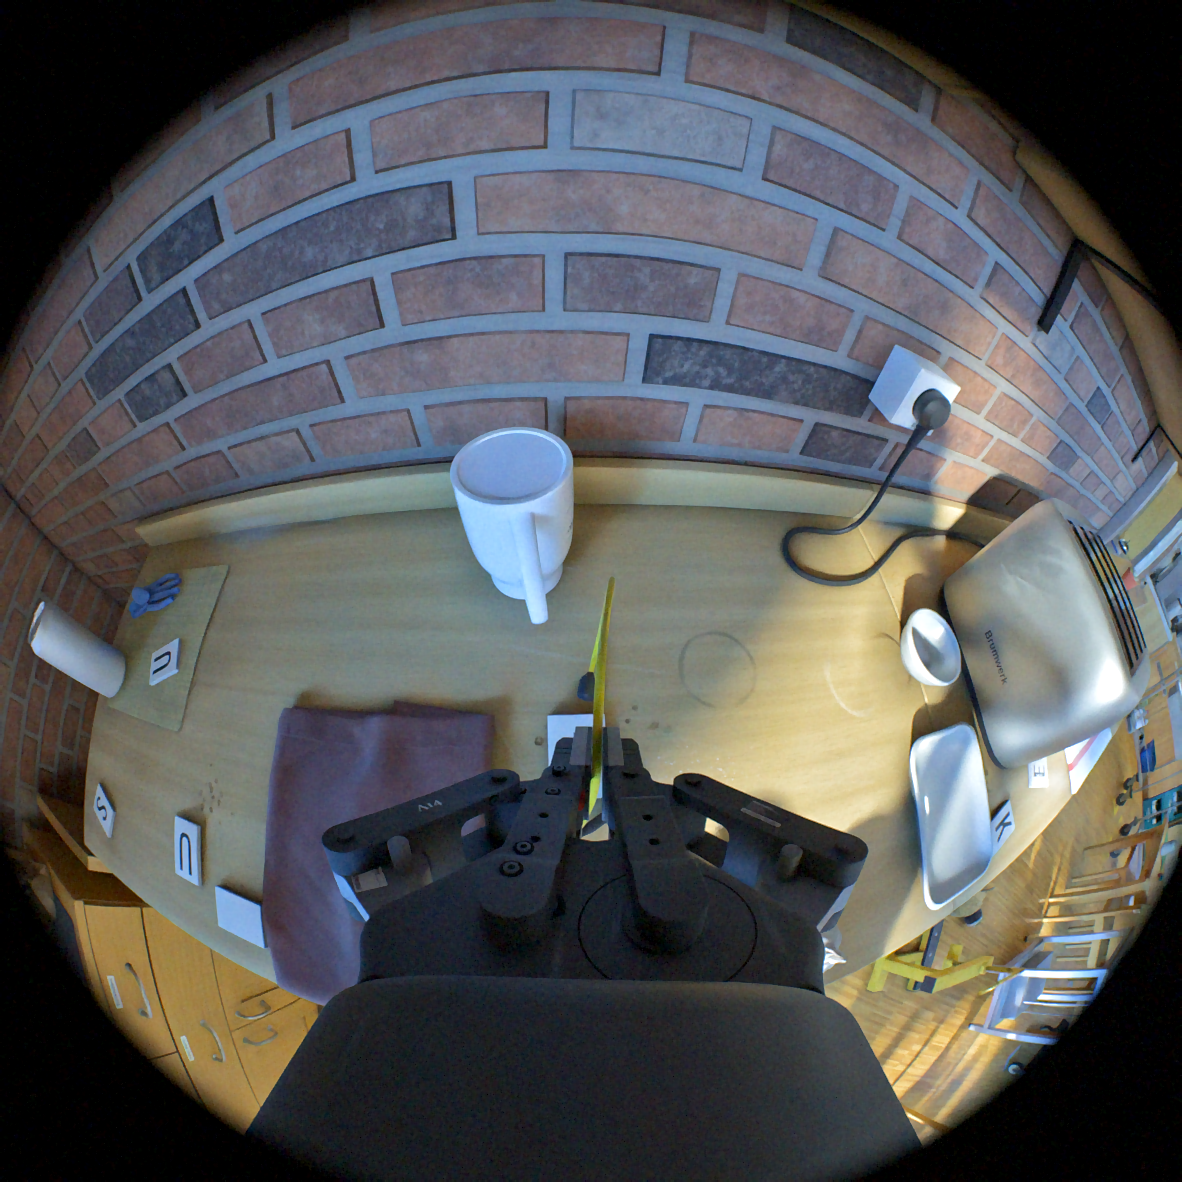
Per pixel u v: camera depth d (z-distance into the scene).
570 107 0.095
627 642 0.311
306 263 0.151
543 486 0.225
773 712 0.285
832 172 0.110
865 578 0.355
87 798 0.134
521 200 0.152
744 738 0.274
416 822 0.075
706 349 0.257
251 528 0.352
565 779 0.103
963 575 0.312
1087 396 0.162
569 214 0.164
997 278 0.122
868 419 0.306
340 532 0.354
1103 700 0.114
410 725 0.258
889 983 0.607
